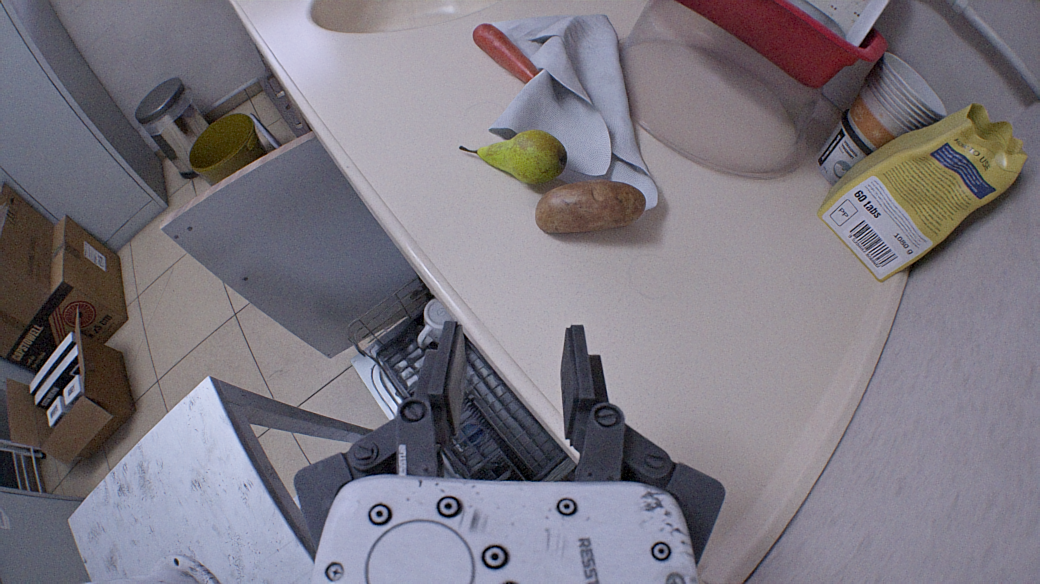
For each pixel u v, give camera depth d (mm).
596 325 343
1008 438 101
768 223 409
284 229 575
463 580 73
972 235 255
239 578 245
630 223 357
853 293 379
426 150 417
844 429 277
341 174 563
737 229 401
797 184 444
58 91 614
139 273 1233
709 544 266
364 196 387
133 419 984
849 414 282
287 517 286
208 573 236
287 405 488
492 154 388
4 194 543
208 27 1232
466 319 335
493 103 456
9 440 613
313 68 485
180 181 1451
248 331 1185
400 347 914
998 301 170
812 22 274
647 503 93
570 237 379
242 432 323
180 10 1053
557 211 343
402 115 441
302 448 1047
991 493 92
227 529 264
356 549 77
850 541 172
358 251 745
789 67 354
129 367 1062
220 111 1616
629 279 365
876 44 292
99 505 237
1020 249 162
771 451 301
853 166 392
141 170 1200
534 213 389
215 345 1150
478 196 393
